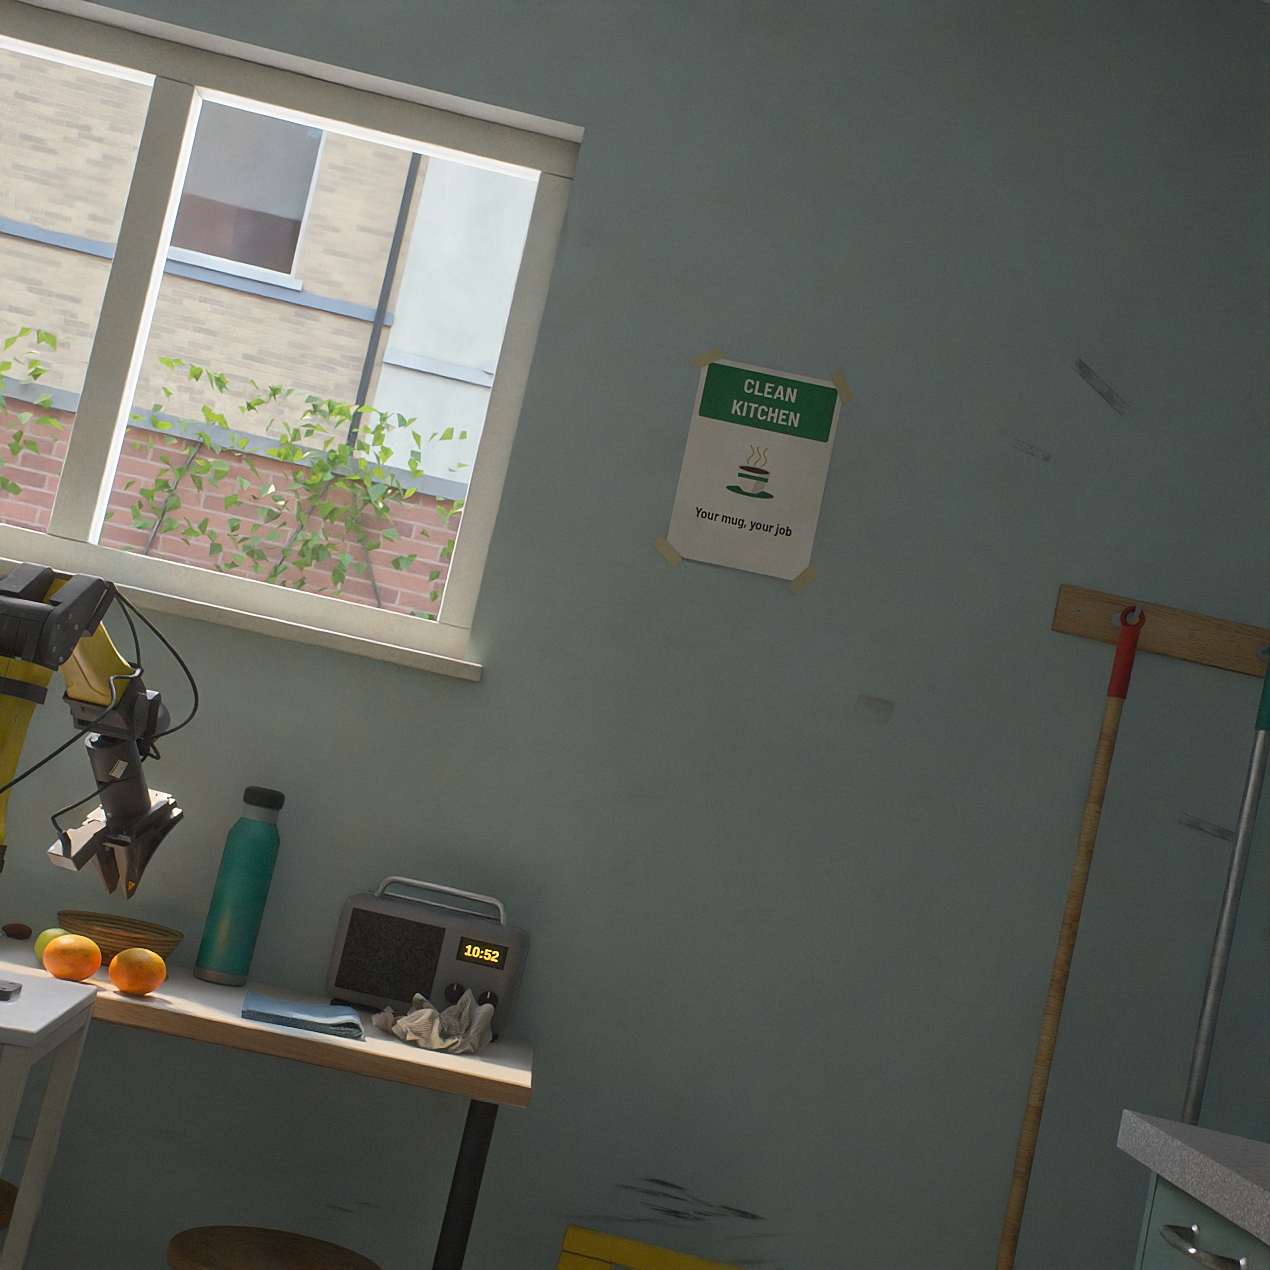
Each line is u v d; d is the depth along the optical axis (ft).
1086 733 9.347
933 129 9.497
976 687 9.336
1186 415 9.467
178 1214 9.012
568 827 9.203
